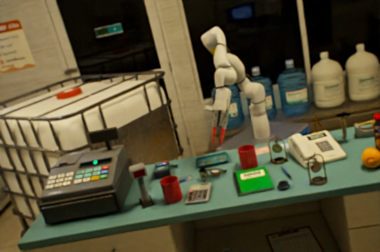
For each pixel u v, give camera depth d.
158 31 4.111
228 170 2.049
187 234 2.164
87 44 4.193
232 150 2.269
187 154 4.534
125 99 3.023
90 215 1.901
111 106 2.926
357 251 1.773
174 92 4.309
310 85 4.223
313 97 4.262
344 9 4.025
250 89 2.458
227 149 2.510
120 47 4.188
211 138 4.460
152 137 3.150
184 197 1.888
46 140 2.831
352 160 1.872
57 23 4.131
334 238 2.095
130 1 4.037
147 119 3.103
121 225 1.783
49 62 4.264
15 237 3.861
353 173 1.764
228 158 2.145
